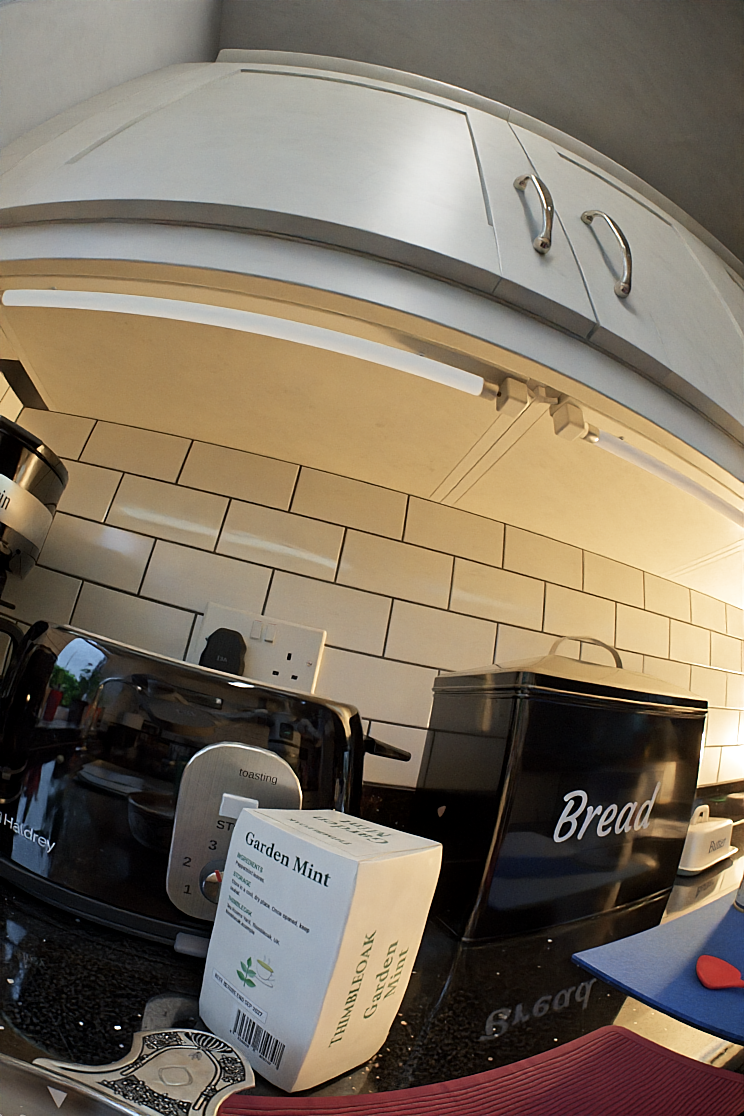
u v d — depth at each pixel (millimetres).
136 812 204
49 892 174
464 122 445
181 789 209
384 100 430
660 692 339
